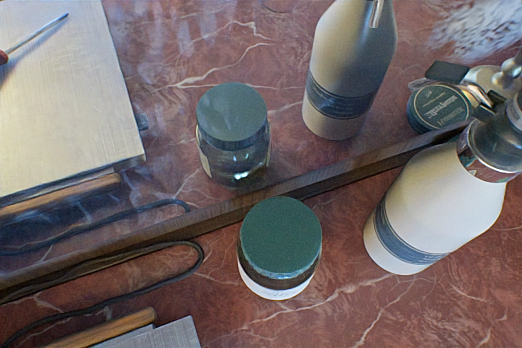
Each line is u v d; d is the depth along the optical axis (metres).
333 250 0.537
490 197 0.346
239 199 0.530
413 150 0.603
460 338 0.494
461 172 0.339
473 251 0.540
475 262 0.533
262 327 0.495
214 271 0.522
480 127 0.309
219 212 0.544
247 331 0.493
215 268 0.524
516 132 0.283
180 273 0.521
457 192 0.348
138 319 0.459
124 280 0.516
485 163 0.308
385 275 0.524
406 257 0.458
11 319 0.494
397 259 0.475
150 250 0.533
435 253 0.426
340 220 0.554
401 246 0.443
